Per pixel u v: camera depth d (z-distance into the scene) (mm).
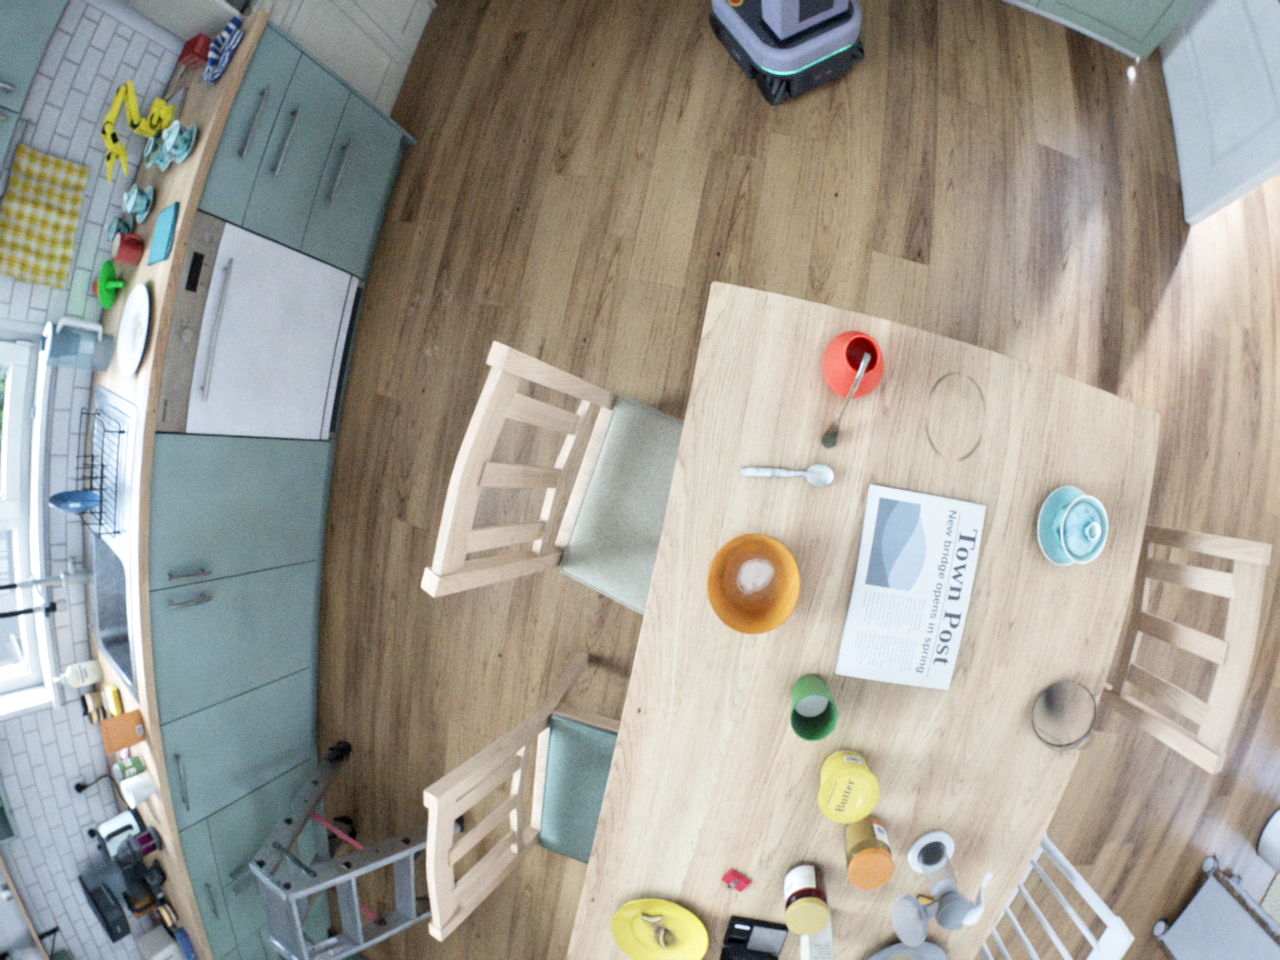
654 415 1136
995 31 1284
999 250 1328
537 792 1232
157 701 1102
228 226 1150
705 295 1558
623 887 840
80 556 1159
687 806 812
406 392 1822
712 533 806
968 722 699
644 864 830
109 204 1045
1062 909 1192
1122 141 1172
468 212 1766
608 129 1636
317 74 1259
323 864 1278
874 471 746
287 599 1683
